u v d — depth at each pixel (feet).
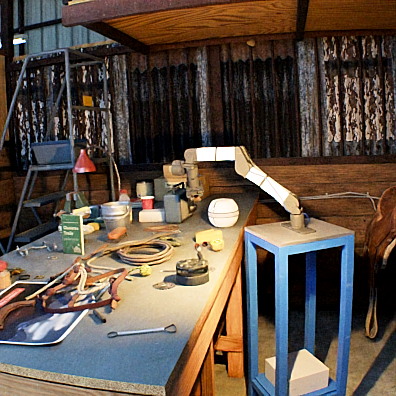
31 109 11.969
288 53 10.232
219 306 4.935
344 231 5.682
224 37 10.108
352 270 5.728
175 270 4.805
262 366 8.222
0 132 11.582
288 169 10.377
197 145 11.084
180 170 6.453
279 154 10.602
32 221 12.222
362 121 9.856
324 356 8.350
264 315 10.659
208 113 10.842
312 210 10.385
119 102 11.361
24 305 3.913
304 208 10.422
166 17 8.029
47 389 2.832
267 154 10.677
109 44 11.209
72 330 3.396
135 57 11.105
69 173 11.270
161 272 4.826
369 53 9.769
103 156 11.657
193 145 10.870
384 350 8.238
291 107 10.416
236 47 10.465
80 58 11.141
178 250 5.711
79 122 11.516
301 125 10.422
